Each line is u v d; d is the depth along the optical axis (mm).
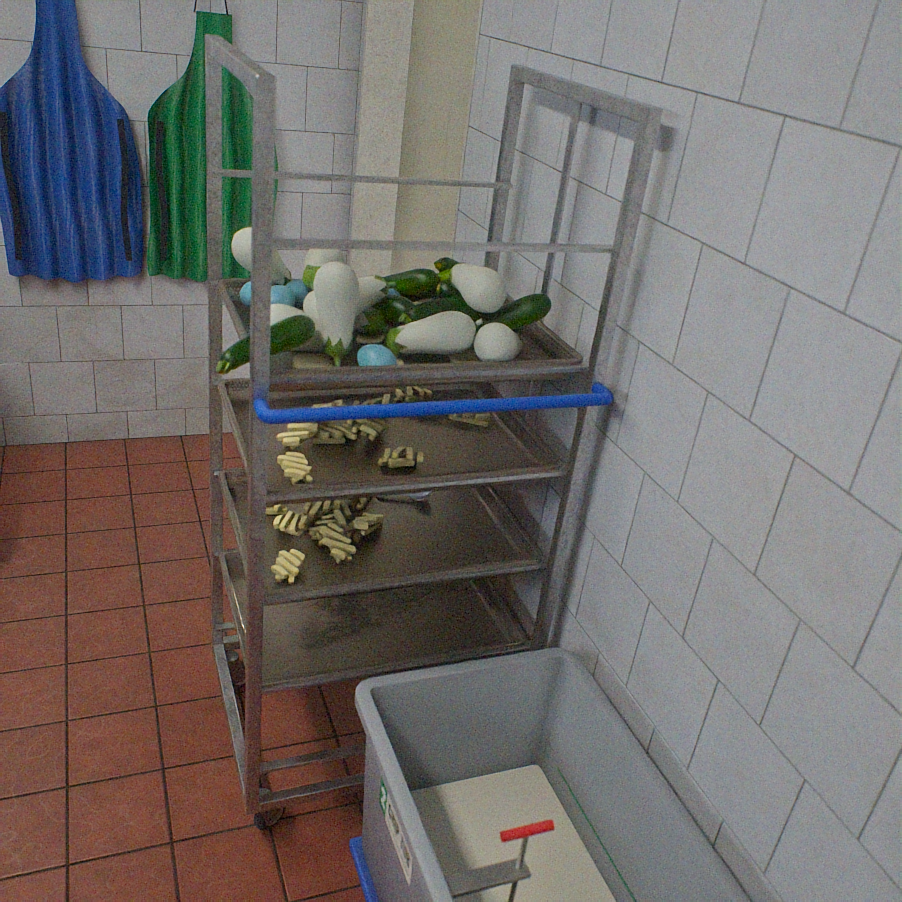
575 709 1670
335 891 1800
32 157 2701
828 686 1191
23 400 3106
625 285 1576
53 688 2188
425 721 1649
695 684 1466
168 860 1817
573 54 1686
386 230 3205
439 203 3289
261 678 1642
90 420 3224
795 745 1257
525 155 1896
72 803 1908
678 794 1533
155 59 2744
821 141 1137
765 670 1305
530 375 1585
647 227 1502
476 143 2126
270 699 2241
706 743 1449
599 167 1628
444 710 1653
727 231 1315
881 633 1102
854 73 1081
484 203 2107
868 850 1146
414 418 1896
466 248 1397
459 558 1837
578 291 1729
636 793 1491
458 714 1671
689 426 1433
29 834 1832
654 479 1535
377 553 1819
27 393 3099
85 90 2667
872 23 1054
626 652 1658
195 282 3117
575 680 1666
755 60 1237
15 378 3060
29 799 1904
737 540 1342
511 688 1691
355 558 1794
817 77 1136
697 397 1408
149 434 3330
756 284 1266
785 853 1292
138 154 2856
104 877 1768
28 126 2658
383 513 1954
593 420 1621
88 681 2222
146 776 1992
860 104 1076
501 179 1869
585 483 1756
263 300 1296
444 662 1826
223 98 2812
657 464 1523
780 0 1186
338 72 2948
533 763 1814
